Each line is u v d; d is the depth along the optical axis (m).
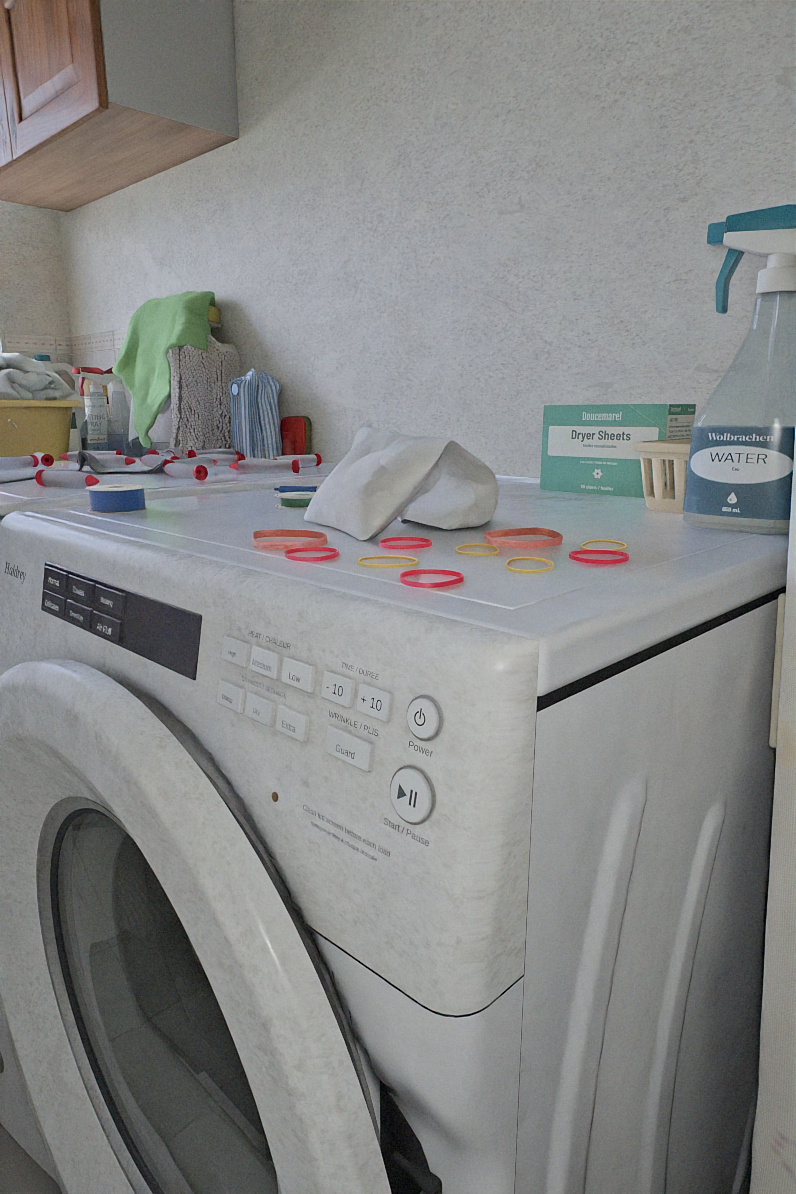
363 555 0.575
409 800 0.387
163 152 1.776
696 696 0.516
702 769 0.548
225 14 1.616
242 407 1.661
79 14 1.464
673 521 0.736
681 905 0.567
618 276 1.132
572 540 0.635
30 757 0.651
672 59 1.027
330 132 1.492
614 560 0.538
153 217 1.991
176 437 1.761
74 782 0.622
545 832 0.403
